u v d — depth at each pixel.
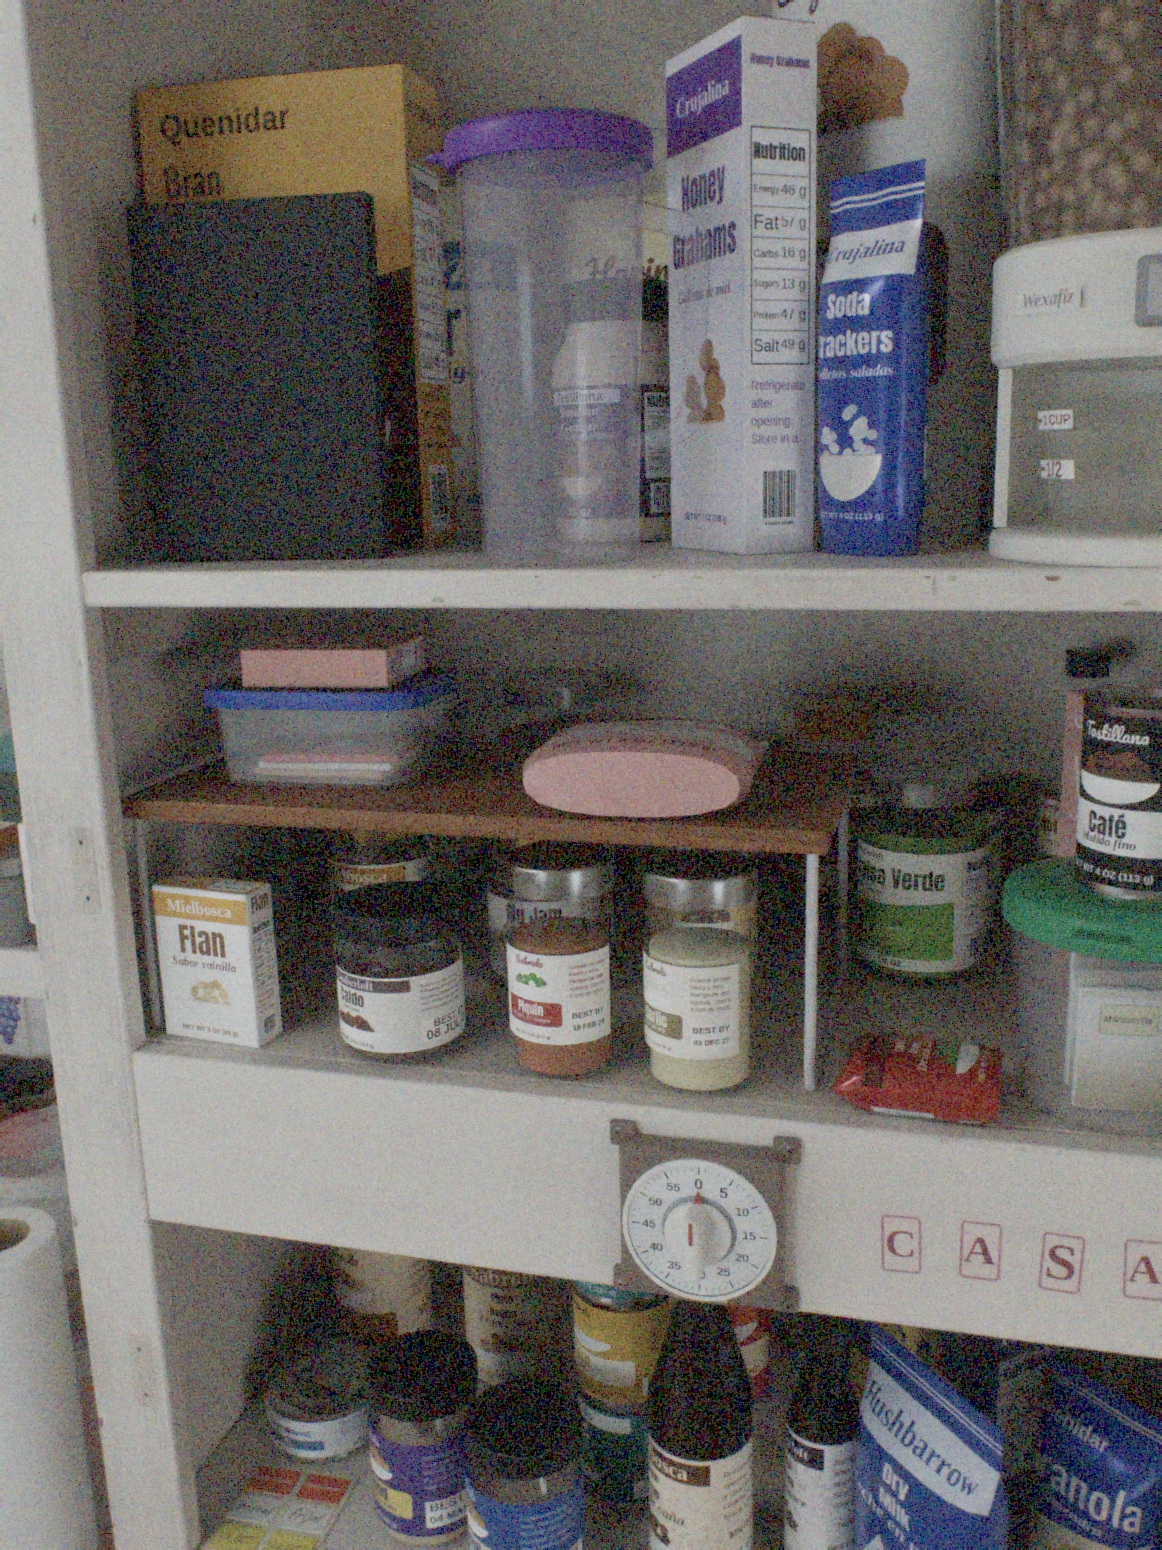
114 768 0.764
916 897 0.837
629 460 0.816
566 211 0.925
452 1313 1.112
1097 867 0.663
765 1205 0.680
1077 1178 0.652
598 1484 0.902
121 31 0.801
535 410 1.038
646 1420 0.884
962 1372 0.824
